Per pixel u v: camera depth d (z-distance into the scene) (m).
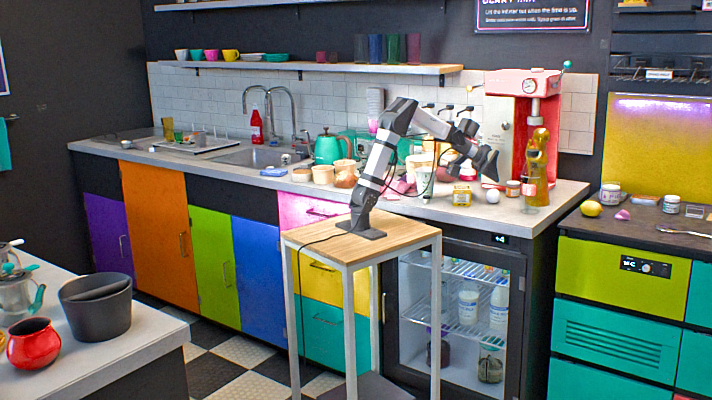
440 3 2.558
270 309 2.821
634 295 1.886
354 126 3.008
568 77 2.317
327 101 3.073
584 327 2.015
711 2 1.901
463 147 2.131
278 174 2.604
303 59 3.112
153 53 3.860
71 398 1.150
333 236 1.922
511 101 2.176
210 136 3.608
